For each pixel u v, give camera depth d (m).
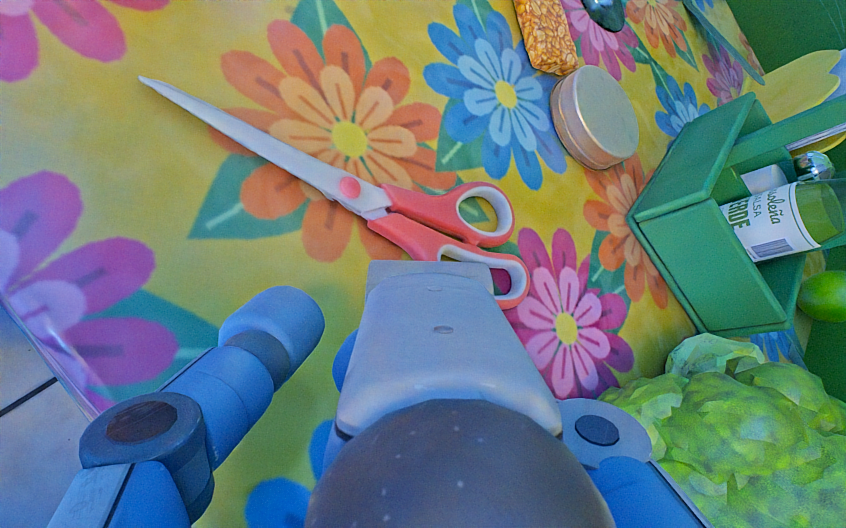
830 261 0.775
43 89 0.181
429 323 0.054
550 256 0.317
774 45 0.966
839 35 0.900
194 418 0.098
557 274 0.317
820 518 0.191
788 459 0.200
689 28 0.549
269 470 0.191
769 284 0.391
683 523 0.079
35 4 0.187
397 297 0.065
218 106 0.218
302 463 0.199
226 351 0.121
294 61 0.246
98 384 0.168
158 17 0.213
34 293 0.164
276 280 0.212
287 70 0.242
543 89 0.361
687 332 0.386
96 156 0.186
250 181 0.217
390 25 0.290
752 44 0.986
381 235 0.248
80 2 0.196
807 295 0.494
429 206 0.256
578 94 0.344
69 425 0.749
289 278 0.216
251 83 0.230
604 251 0.352
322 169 0.230
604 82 0.369
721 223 0.332
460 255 0.263
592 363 0.314
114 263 0.180
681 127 0.473
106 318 0.174
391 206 0.248
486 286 0.081
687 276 0.370
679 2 0.552
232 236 0.206
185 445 0.093
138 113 0.198
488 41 0.338
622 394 0.254
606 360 0.322
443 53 0.309
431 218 0.256
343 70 0.262
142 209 0.190
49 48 0.186
